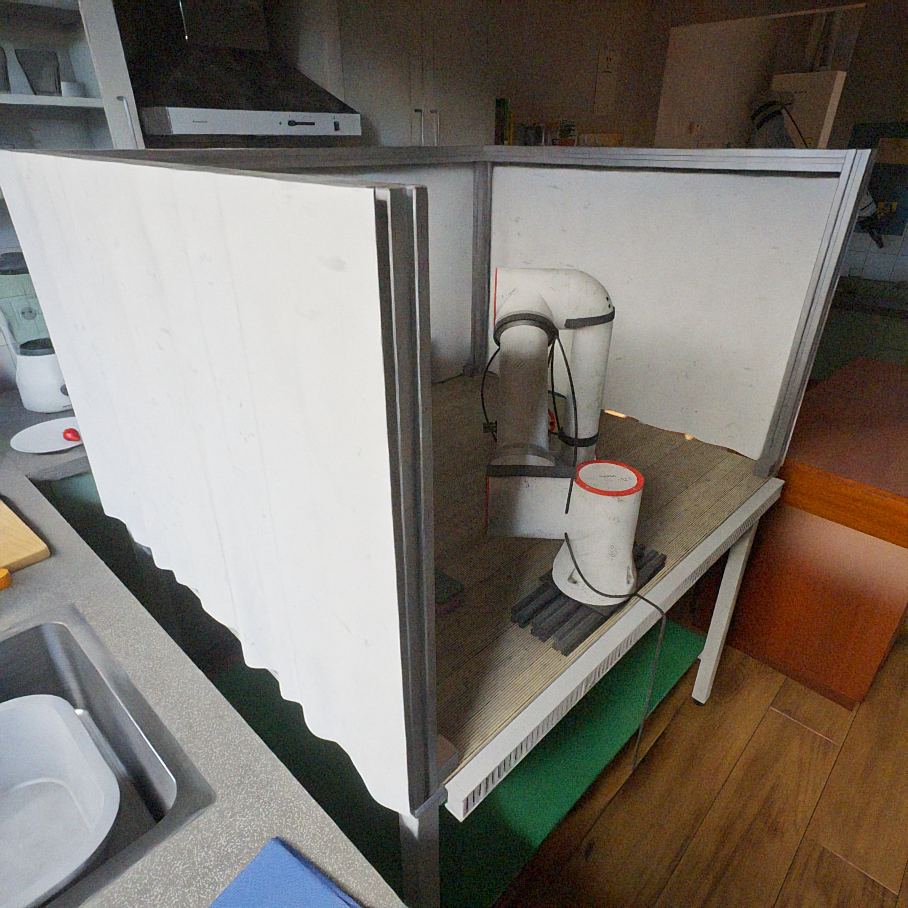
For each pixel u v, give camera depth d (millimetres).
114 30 1480
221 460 790
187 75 1562
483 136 2451
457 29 2194
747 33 4433
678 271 1570
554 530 999
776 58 4898
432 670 683
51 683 1008
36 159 899
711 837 1576
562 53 3105
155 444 995
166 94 1513
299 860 646
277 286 549
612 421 1796
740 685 2003
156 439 982
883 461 1785
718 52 4226
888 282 3149
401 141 2173
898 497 1623
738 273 1474
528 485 997
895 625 1729
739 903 1445
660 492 1441
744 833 1586
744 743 1815
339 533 604
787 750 1796
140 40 1781
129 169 687
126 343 915
